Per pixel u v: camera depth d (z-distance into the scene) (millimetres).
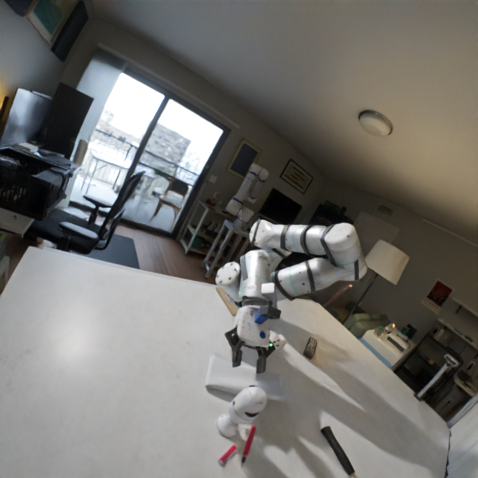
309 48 1233
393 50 861
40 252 633
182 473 313
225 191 3716
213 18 1305
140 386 455
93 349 470
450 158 1382
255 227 985
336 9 802
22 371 308
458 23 484
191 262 3235
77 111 1838
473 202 1647
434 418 839
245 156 3571
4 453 172
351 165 3093
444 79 806
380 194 3505
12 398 253
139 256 2582
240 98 2850
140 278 867
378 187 3246
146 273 929
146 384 470
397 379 1123
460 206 1913
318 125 2444
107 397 383
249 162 3659
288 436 504
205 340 741
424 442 634
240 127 3293
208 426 444
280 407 601
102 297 649
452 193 1821
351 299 3656
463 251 2456
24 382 294
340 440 546
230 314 983
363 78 1239
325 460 459
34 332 399
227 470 355
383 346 1690
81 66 1904
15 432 211
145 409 408
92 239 1206
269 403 599
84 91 2005
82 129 2202
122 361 490
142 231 3288
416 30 656
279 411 583
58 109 1659
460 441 596
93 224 1628
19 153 933
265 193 4128
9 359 307
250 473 366
